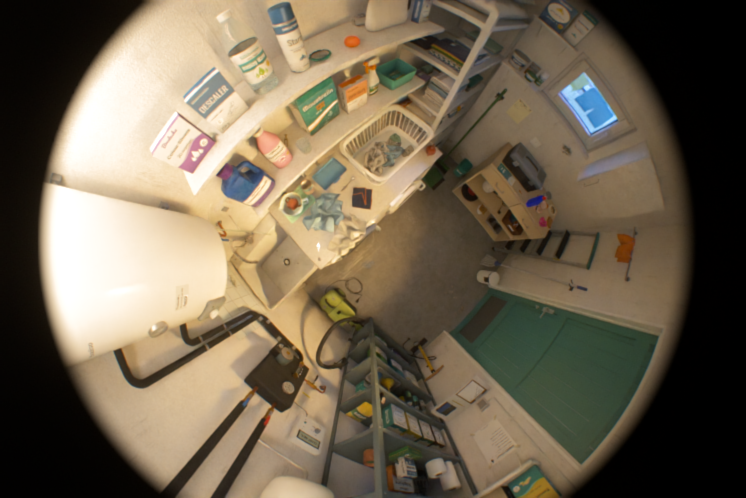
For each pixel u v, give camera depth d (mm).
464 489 308
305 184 1135
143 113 179
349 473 434
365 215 1177
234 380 551
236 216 950
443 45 535
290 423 560
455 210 2095
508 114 1029
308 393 832
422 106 1018
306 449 458
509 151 1185
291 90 372
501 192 1311
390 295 2046
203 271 438
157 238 281
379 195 1183
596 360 393
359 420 804
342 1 289
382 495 206
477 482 312
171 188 442
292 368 822
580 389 368
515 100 874
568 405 362
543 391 586
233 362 629
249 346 802
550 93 598
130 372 152
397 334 2022
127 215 199
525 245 1594
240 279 1197
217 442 229
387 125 1210
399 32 390
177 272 332
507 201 1354
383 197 1183
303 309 1676
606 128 379
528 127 960
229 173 465
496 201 1699
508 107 977
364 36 387
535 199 1101
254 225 1199
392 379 1193
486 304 1865
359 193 1176
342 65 382
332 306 1796
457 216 2091
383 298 2044
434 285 2052
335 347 1544
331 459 478
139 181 293
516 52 496
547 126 802
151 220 277
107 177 165
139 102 147
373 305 2040
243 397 512
